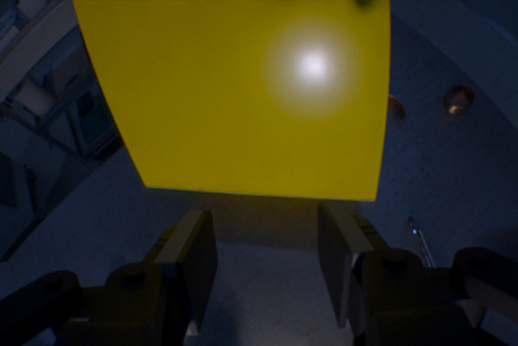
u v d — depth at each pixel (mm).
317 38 173
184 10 179
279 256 344
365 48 168
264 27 176
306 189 262
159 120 250
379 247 66
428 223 320
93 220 408
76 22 830
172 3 176
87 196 425
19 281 401
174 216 386
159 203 396
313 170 246
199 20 182
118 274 53
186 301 63
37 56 812
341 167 236
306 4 159
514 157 315
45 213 1527
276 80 201
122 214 402
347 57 176
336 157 231
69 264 392
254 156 252
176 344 55
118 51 211
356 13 155
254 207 370
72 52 1212
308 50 180
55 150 1674
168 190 400
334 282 70
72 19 808
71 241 404
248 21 176
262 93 210
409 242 318
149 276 53
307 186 259
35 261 407
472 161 331
